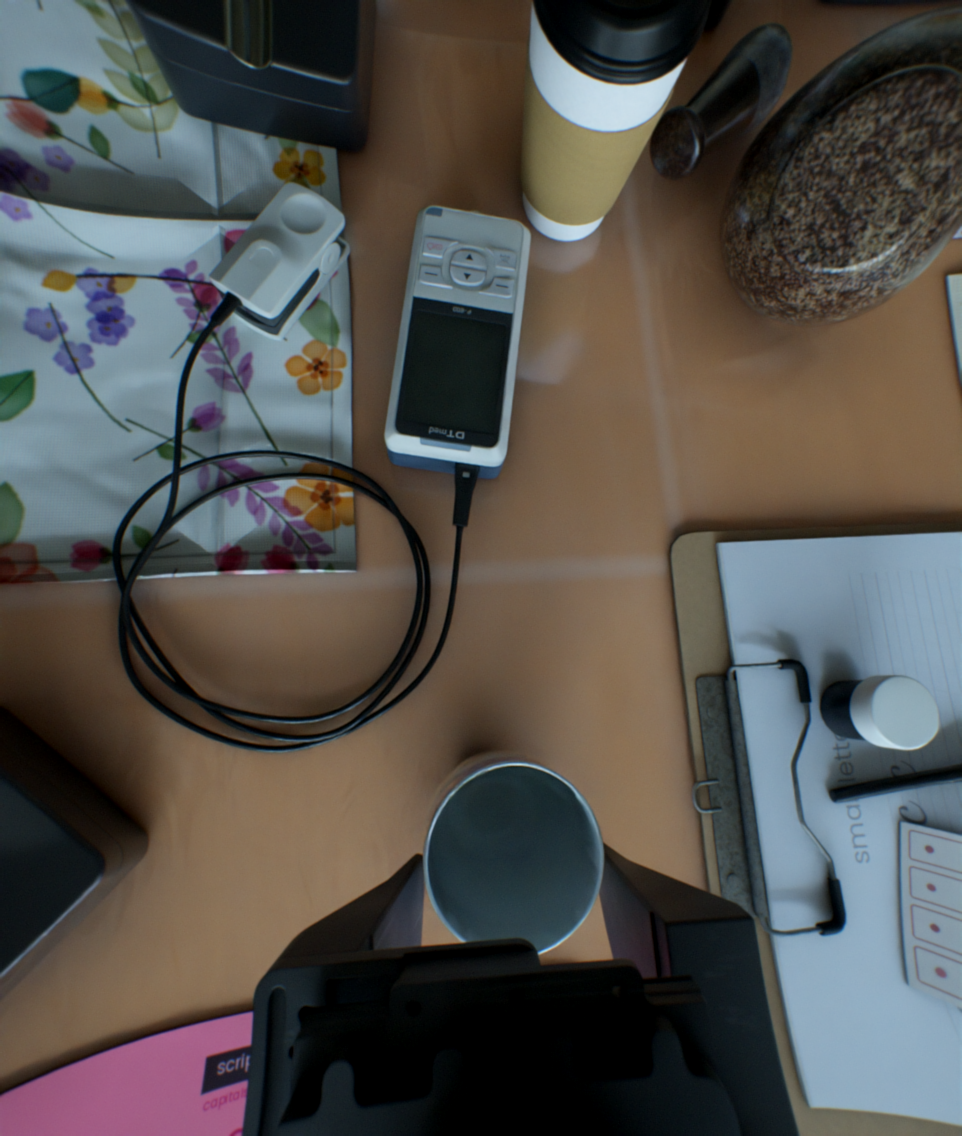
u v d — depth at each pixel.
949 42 0.249
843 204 0.251
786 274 0.280
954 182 0.254
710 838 0.272
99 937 0.243
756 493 0.308
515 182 0.326
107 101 0.306
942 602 0.302
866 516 0.313
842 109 0.243
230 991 0.244
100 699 0.258
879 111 0.240
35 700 0.256
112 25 0.312
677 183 0.337
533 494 0.296
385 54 0.331
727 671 0.286
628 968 0.120
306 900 0.253
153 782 0.255
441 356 0.270
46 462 0.272
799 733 0.282
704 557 0.296
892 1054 0.262
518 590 0.286
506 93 0.335
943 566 0.306
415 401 0.265
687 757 0.280
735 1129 0.111
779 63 0.315
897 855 0.277
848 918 0.269
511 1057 0.117
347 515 0.282
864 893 0.272
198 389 0.286
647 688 0.284
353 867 0.257
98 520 0.270
